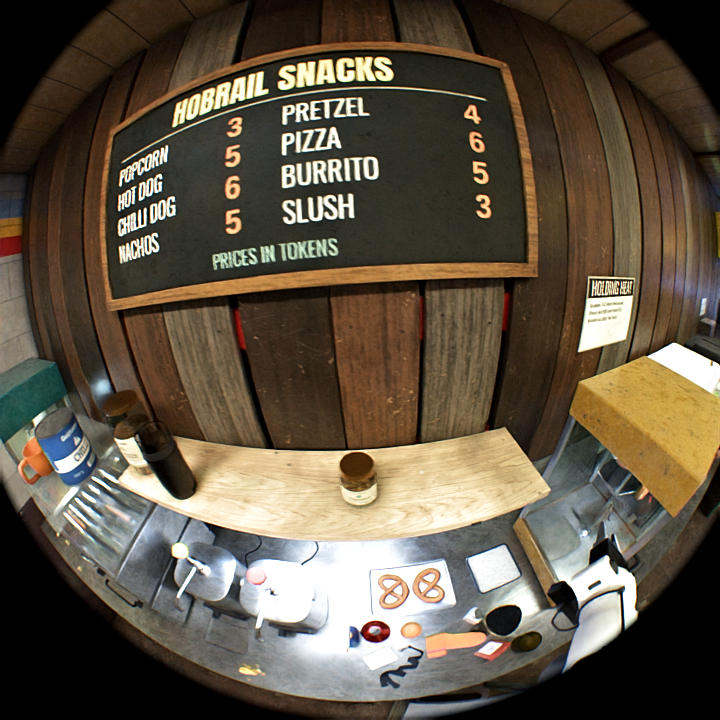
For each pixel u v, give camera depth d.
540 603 0.257
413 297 0.467
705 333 0.518
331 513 0.370
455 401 0.529
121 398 0.369
